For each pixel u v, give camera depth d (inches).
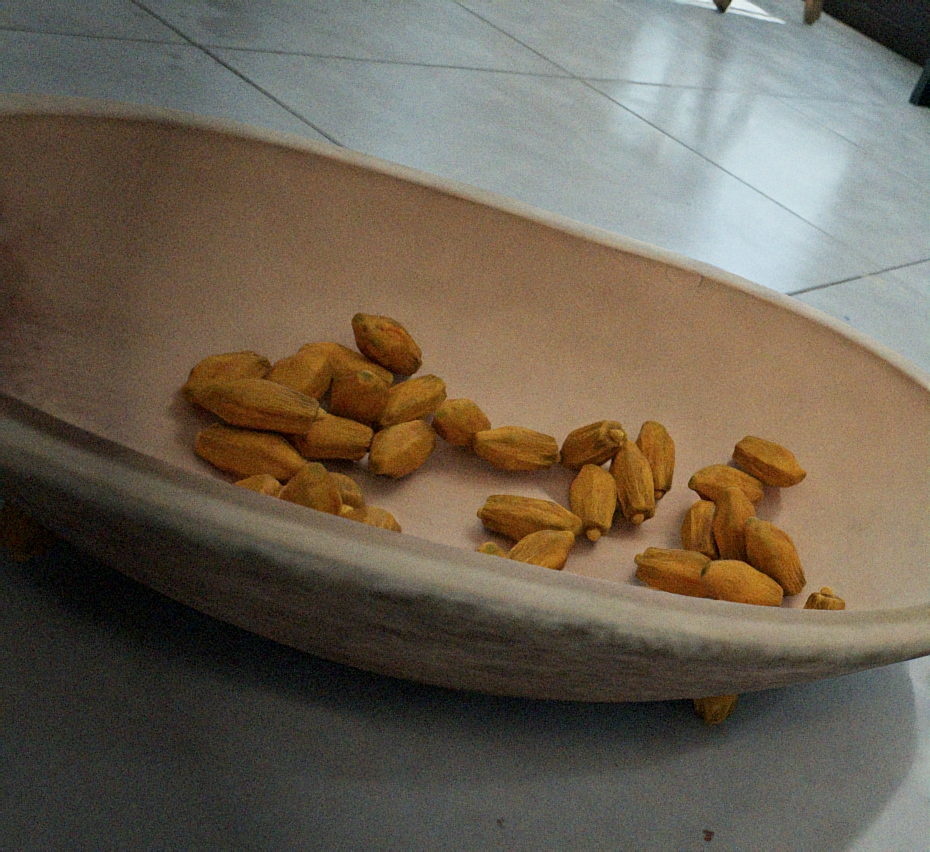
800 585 18.87
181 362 17.38
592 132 41.42
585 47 52.44
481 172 33.09
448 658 13.18
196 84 29.49
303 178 19.22
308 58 34.87
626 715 16.82
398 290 20.37
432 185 20.34
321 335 19.47
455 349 20.81
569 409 21.51
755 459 21.18
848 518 21.06
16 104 15.80
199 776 12.98
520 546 16.88
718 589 17.55
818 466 22.04
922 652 15.01
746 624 13.27
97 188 16.88
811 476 21.92
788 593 18.84
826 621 14.05
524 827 14.34
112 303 16.78
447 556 11.93
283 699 14.39
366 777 13.95
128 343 16.73
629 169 39.58
